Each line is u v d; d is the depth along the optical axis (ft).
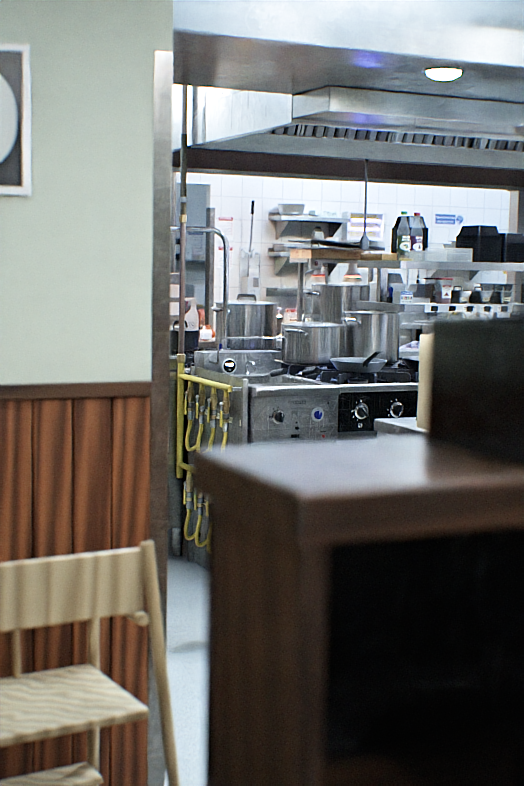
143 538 9.293
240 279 34.703
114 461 9.122
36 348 8.805
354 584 4.061
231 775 3.747
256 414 16.287
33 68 8.569
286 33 11.144
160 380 9.242
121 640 9.310
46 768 9.160
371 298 20.065
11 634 8.310
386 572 4.110
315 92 14.074
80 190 8.814
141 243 9.059
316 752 3.313
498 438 3.768
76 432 8.968
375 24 11.528
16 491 8.820
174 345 20.470
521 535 4.341
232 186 34.324
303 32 11.216
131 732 9.433
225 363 17.846
